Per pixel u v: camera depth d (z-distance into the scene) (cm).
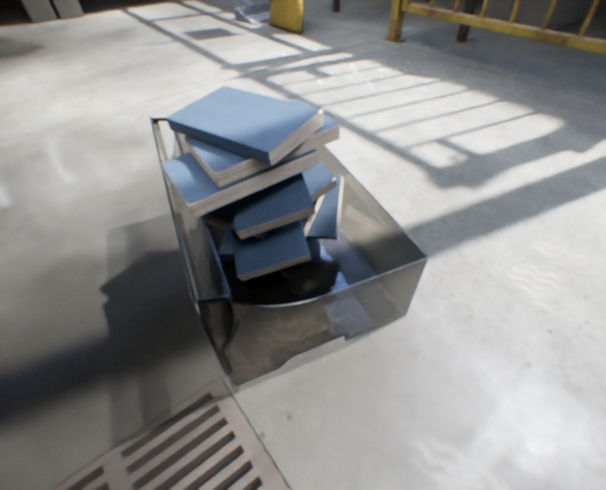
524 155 86.9
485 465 39.8
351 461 40.3
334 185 54.1
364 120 101.6
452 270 60.6
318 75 128.3
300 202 47.2
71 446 42.0
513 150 88.6
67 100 116.4
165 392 46.4
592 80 121.0
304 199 47.3
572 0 159.4
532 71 128.2
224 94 49.7
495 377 47.0
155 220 71.4
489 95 113.3
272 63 138.8
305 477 39.3
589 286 57.6
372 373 47.8
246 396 45.9
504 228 67.9
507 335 51.5
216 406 45.6
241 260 51.9
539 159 85.4
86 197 77.5
